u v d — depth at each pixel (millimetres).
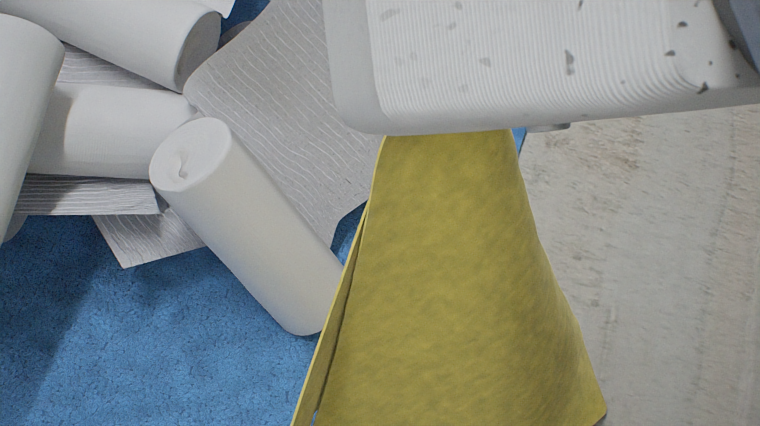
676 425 458
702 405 464
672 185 531
